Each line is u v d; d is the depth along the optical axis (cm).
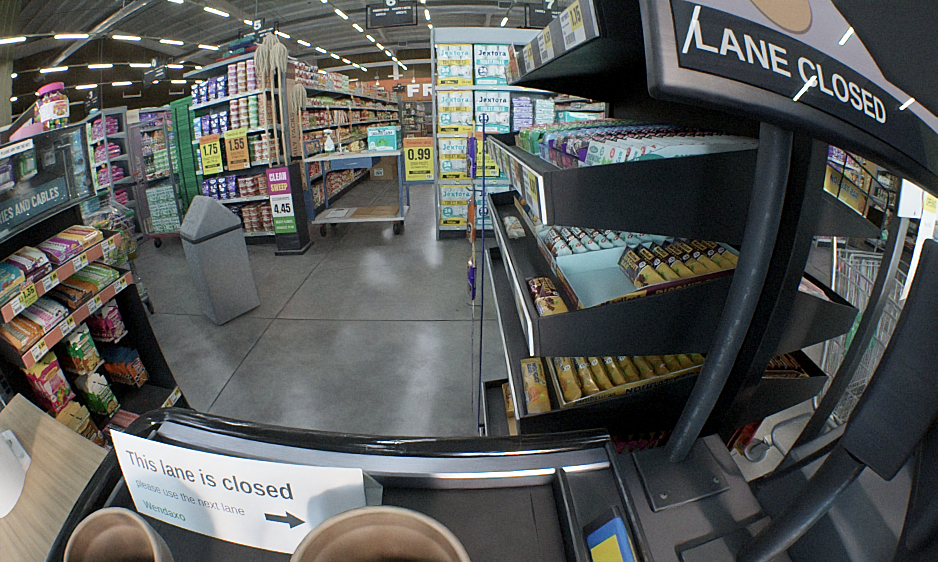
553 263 53.0
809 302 37.1
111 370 107.9
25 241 65.2
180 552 20.4
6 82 242.6
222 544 22.8
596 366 49.3
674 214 32.5
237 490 23.5
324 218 369.6
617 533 21.7
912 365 7.2
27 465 20.5
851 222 31.4
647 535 24.4
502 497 30.6
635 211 32.5
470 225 95.9
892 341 9.4
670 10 14.5
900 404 7.6
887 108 10.7
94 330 98.7
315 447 33.7
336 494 24.0
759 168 19.4
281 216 314.8
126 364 104.4
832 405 31.8
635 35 25.3
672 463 30.7
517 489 31.4
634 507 25.8
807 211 28.0
